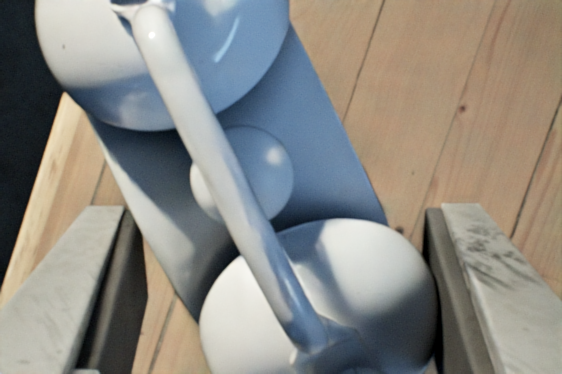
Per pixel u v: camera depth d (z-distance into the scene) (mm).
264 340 90
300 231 93
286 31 94
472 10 464
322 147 97
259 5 88
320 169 98
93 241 99
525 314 85
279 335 89
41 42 92
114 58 86
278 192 89
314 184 98
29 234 465
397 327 92
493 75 469
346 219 95
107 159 99
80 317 85
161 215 98
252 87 92
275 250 72
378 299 90
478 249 97
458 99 469
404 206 474
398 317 91
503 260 94
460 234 100
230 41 86
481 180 475
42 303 87
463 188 475
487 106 471
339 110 466
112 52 86
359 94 465
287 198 91
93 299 90
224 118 97
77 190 461
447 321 93
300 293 73
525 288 89
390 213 474
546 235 481
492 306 86
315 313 75
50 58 91
